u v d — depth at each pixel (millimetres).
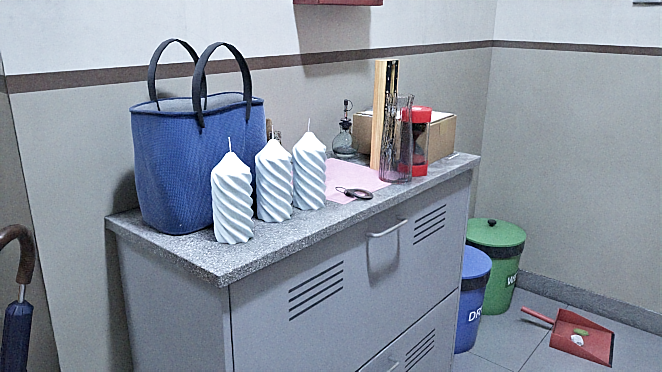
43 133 877
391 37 1608
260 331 902
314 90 1384
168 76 1037
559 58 2032
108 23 923
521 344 1965
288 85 1304
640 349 1946
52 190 909
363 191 1132
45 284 935
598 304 2152
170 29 1019
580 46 1974
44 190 899
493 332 2037
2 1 791
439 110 1951
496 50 2186
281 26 1244
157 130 856
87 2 888
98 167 965
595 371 1822
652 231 1964
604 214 2062
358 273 1111
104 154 969
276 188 954
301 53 1316
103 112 950
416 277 1334
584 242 2139
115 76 953
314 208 1038
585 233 2128
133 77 981
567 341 1908
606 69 1935
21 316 913
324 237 963
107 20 920
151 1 976
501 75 2198
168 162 867
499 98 2228
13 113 835
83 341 1018
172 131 855
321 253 992
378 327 1233
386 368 1312
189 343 915
